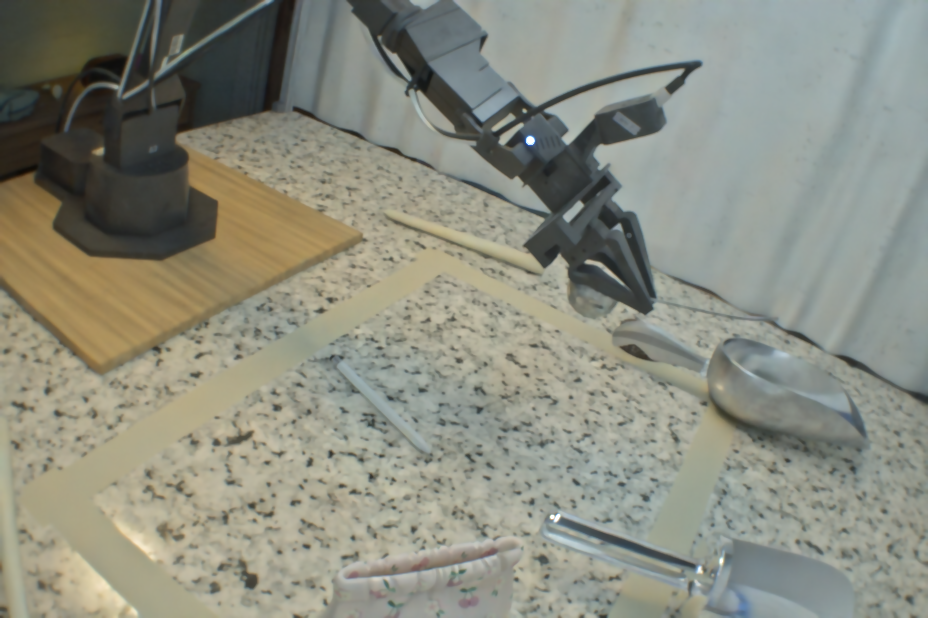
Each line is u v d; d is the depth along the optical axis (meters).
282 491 0.555
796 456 0.762
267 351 0.699
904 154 0.864
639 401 0.783
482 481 0.622
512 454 0.662
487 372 0.762
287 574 0.489
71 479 0.497
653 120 0.514
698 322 0.977
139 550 0.466
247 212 0.901
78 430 0.541
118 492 0.503
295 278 0.824
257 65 2.235
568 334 0.866
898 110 0.847
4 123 1.729
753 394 0.735
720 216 1.022
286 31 2.188
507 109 0.581
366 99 1.249
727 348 0.818
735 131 0.962
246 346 0.697
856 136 0.896
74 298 0.662
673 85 0.514
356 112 1.270
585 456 0.683
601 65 1.039
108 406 0.575
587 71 1.050
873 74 0.854
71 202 0.798
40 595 0.404
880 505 0.716
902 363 0.960
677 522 0.632
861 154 0.894
